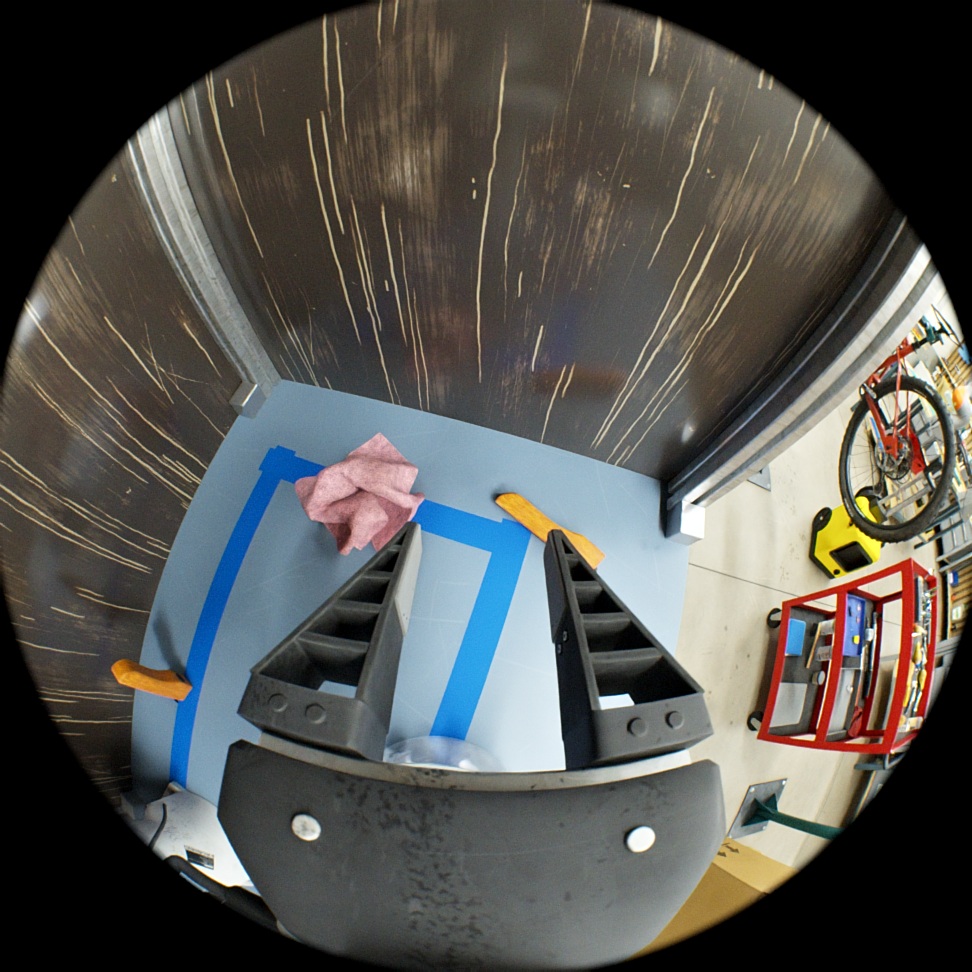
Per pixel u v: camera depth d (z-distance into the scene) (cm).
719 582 125.4
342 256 24.1
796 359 18.4
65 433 14.2
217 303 27.9
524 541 37.2
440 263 23.4
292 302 30.3
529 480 40.3
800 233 10.7
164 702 24.2
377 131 13.3
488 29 5.8
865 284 9.3
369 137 13.8
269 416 42.6
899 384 61.5
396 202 18.8
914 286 5.4
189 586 31.7
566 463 41.5
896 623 107.0
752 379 22.8
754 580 125.7
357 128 13.0
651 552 37.2
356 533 32.7
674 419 31.0
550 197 16.5
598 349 27.0
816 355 16.3
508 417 39.7
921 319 34.9
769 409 23.0
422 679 30.6
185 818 13.3
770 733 82.8
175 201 15.0
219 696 26.6
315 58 6.7
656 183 13.1
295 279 27.2
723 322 19.8
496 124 12.4
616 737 5.7
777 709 86.5
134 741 19.4
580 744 6.4
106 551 21.6
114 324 16.9
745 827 68.3
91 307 12.9
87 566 18.4
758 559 130.1
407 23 5.2
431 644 32.2
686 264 17.3
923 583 44.5
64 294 8.7
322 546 35.6
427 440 41.9
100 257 11.0
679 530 34.8
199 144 10.8
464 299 26.3
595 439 38.4
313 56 6.4
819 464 158.1
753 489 146.1
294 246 23.4
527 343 28.9
